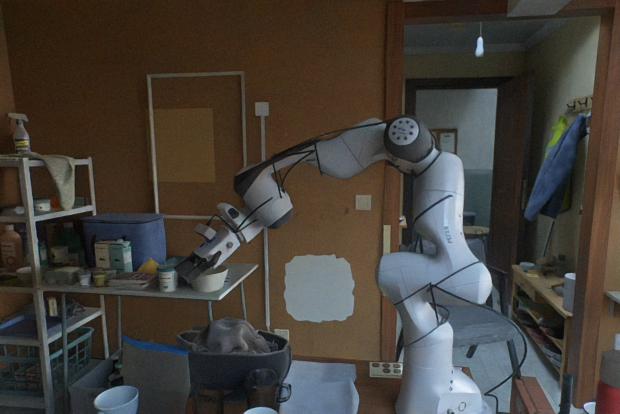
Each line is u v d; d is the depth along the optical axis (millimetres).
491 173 6324
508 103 3778
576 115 2950
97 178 2414
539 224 3628
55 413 2158
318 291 2316
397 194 2161
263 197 1058
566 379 1094
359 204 2201
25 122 2429
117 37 2270
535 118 3782
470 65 4153
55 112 2391
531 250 3817
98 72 2316
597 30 2686
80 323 2309
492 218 4241
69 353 2625
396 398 1032
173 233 2395
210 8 2172
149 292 1844
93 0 2259
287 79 2168
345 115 2152
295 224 2279
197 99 2255
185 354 921
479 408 964
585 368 2151
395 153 945
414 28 3528
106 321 2550
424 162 951
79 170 2424
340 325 2328
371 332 2307
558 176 2795
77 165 2421
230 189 2304
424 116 6345
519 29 3557
